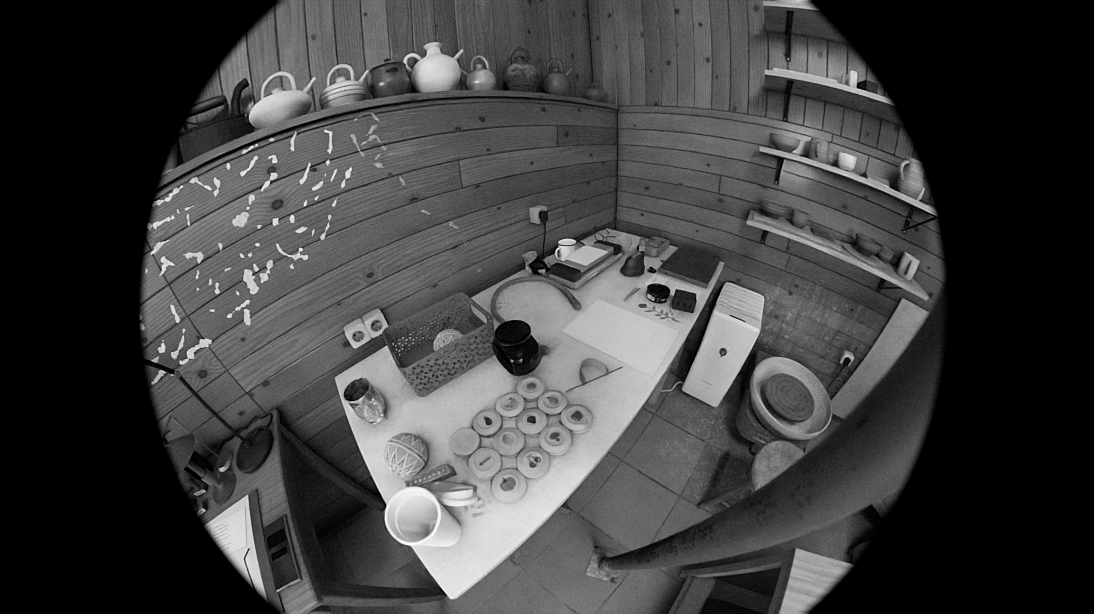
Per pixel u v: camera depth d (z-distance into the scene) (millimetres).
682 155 1117
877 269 501
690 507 856
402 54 556
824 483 69
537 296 951
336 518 766
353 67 477
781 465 576
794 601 155
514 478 425
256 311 444
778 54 530
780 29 438
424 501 328
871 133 415
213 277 329
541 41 869
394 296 766
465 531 353
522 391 595
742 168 937
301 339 565
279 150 367
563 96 909
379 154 566
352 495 743
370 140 530
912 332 498
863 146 468
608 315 833
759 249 1052
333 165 488
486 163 827
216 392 367
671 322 782
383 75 477
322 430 673
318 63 396
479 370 679
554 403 563
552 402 566
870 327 697
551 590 651
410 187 675
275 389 522
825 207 719
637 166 1322
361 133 504
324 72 424
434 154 684
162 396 225
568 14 868
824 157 554
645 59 941
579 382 628
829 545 463
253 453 363
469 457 475
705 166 1064
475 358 678
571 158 1114
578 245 1312
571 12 871
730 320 951
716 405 1169
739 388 1327
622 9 822
